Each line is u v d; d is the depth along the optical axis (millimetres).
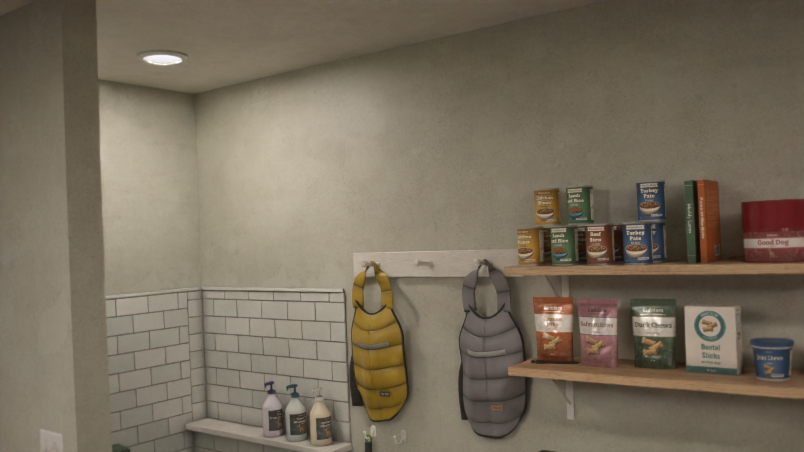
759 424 1992
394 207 2711
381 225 2747
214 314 3296
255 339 3142
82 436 1919
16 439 2099
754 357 1840
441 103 2584
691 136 2088
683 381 1868
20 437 2085
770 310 1973
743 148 2007
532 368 2128
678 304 2117
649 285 2166
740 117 2010
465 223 2534
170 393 3188
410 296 2674
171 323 3207
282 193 3048
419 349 2655
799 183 1927
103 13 2146
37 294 2011
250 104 3153
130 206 3085
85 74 1968
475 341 2415
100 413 1964
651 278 2162
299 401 2913
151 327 3126
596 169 2256
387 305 2666
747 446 2010
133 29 2322
